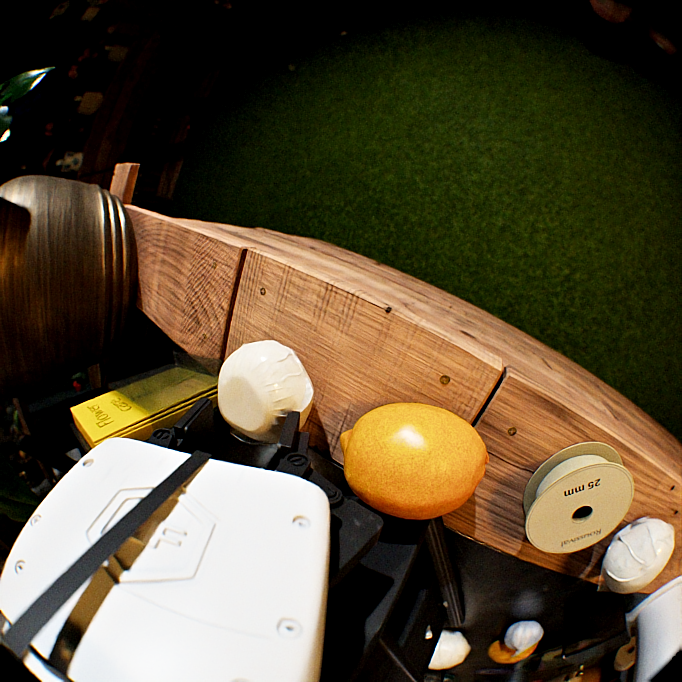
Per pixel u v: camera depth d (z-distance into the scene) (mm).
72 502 51
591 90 463
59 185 185
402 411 159
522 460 168
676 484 96
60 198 184
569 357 833
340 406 226
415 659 143
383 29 760
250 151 1240
